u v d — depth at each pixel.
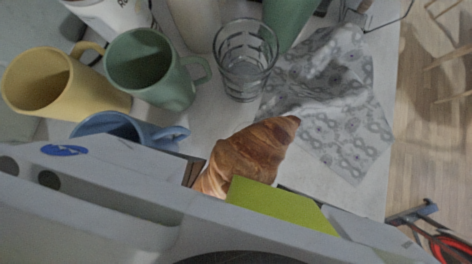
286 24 0.192
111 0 0.156
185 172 0.070
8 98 0.146
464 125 1.211
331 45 0.224
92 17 0.163
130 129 0.203
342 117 0.246
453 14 1.380
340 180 0.235
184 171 0.068
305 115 0.244
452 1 1.403
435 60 1.273
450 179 1.140
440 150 1.173
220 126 0.243
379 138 0.234
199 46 0.239
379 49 0.272
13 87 0.154
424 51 1.306
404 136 1.182
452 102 1.239
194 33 0.212
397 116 1.206
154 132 0.156
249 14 0.276
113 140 0.062
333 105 0.212
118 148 0.057
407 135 1.184
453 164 1.159
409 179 1.132
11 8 0.180
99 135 0.061
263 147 0.113
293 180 0.233
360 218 0.068
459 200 1.118
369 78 0.247
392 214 1.089
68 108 0.158
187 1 0.174
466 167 1.158
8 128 0.203
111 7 0.161
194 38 0.221
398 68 1.272
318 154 0.238
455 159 1.165
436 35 1.336
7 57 0.187
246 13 0.276
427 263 0.051
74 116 0.172
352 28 0.217
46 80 0.181
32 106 0.163
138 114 0.242
